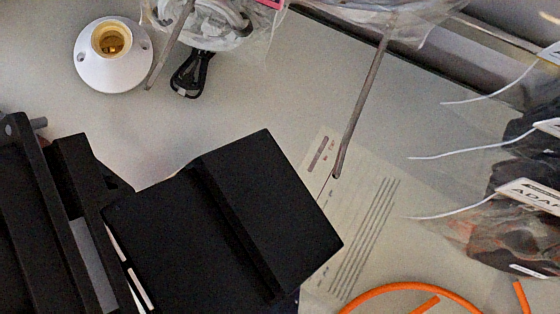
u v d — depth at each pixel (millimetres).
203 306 355
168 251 362
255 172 443
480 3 687
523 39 711
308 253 428
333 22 874
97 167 339
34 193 317
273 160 465
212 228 396
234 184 421
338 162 439
